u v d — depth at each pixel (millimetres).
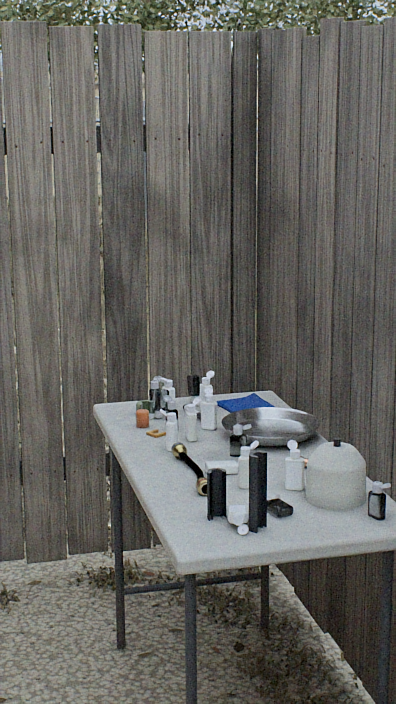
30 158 3571
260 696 3149
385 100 2724
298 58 3298
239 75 3668
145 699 3142
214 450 2914
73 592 3773
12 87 3505
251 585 3815
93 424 3839
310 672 3269
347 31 2934
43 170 3589
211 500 2473
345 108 2984
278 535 2395
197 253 3783
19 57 3488
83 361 3777
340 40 2996
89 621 3579
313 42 3174
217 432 3053
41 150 3573
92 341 3768
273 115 3570
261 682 3224
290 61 3368
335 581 3308
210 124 3687
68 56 3526
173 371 3862
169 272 3774
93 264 3705
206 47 3624
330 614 3370
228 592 3766
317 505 2541
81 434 3838
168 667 3306
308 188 3296
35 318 3699
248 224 3798
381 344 2849
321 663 3313
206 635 3487
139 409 3107
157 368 3846
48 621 3580
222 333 3873
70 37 3514
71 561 4005
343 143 3014
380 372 2868
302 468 2624
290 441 2653
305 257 3363
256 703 3119
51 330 3722
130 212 3692
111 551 4050
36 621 3581
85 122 3588
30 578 3877
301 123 3317
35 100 3531
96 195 3653
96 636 3486
